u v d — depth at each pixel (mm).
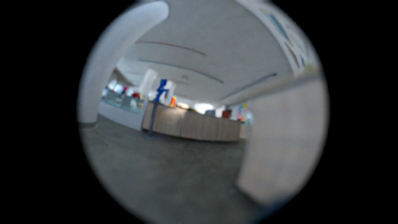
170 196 258
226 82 5488
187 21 1520
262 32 1255
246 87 5313
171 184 383
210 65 4028
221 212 167
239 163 920
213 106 13287
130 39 643
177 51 3140
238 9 787
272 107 332
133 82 7034
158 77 5780
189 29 1893
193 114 2229
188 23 1612
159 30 1749
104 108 1087
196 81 6141
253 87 5114
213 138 2340
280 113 275
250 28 1334
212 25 1651
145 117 1718
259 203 158
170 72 5150
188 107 2352
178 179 472
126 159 405
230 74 4456
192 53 3263
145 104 1786
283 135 231
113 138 567
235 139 2653
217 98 9213
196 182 479
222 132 2487
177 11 1045
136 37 779
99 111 955
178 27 1765
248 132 476
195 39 2397
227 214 144
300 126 149
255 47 2052
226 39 2169
